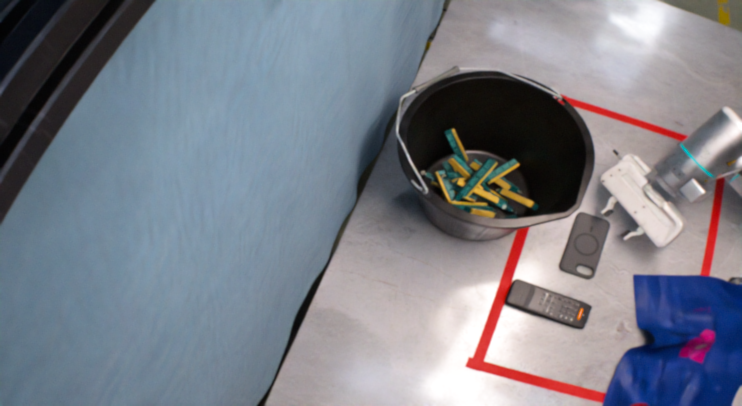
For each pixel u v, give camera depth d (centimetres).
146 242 39.8
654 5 143.6
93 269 33.7
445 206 90.7
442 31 138.3
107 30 19.9
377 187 121.0
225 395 76.7
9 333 26.9
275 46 48.8
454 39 137.2
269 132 56.6
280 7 46.7
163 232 42.1
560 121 101.1
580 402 102.1
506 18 140.3
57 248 29.3
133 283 39.6
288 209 74.9
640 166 105.4
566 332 107.9
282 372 105.4
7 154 17.6
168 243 43.5
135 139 34.3
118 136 32.1
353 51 77.4
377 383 104.5
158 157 38.1
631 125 127.2
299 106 62.3
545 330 108.2
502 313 109.8
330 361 106.3
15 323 27.2
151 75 33.4
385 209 119.0
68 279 31.2
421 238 116.3
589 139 95.6
